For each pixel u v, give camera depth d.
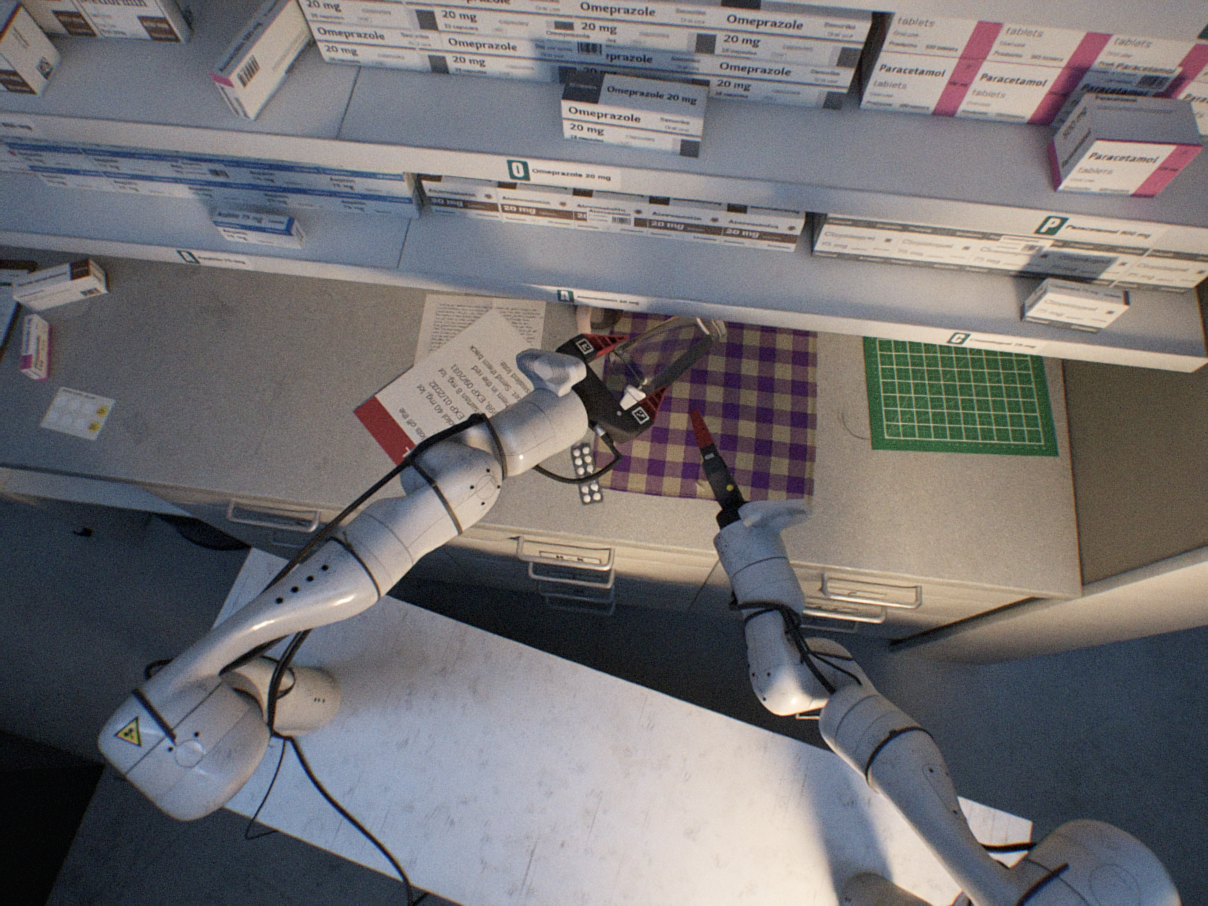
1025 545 1.208
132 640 2.064
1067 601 1.222
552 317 1.361
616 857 1.174
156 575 2.127
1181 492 0.988
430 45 0.788
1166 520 1.011
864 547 1.209
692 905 1.150
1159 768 1.924
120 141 0.827
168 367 1.334
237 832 1.895
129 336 1.357
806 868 1.166
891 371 1.314
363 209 1.037
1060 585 1.185
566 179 0.796
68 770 1.812
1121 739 1.950
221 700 0.605
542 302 1.372
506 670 1.275
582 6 0.722
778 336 1.342
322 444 1.280
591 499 1.239
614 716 1.248
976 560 1.200
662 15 0.720
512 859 1.175
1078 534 1.215
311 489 1.252
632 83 0.744
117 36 0.840
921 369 1.315
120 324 1.366
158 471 1.266
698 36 0.737
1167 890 0.522
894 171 0.771
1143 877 0.525
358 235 1.035
